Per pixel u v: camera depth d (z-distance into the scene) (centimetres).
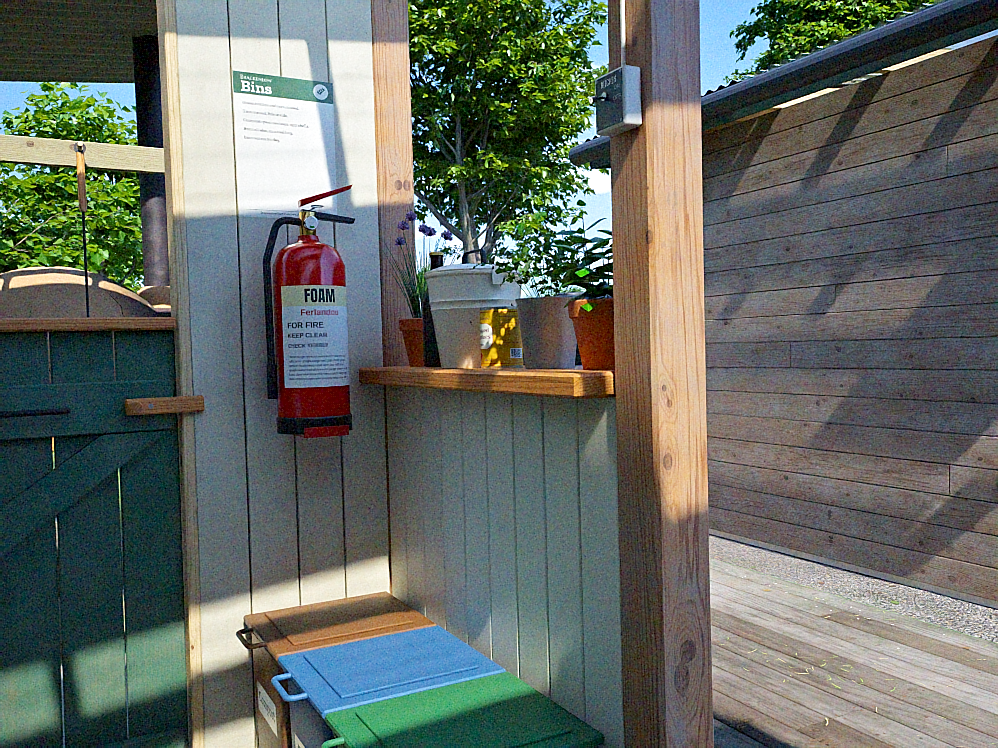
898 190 341.0
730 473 428.8
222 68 178.4
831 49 332.3
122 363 172.8
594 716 126.6
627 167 113.7
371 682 141.1
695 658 114.5
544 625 138.1
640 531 114.4
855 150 357.8
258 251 182.3
